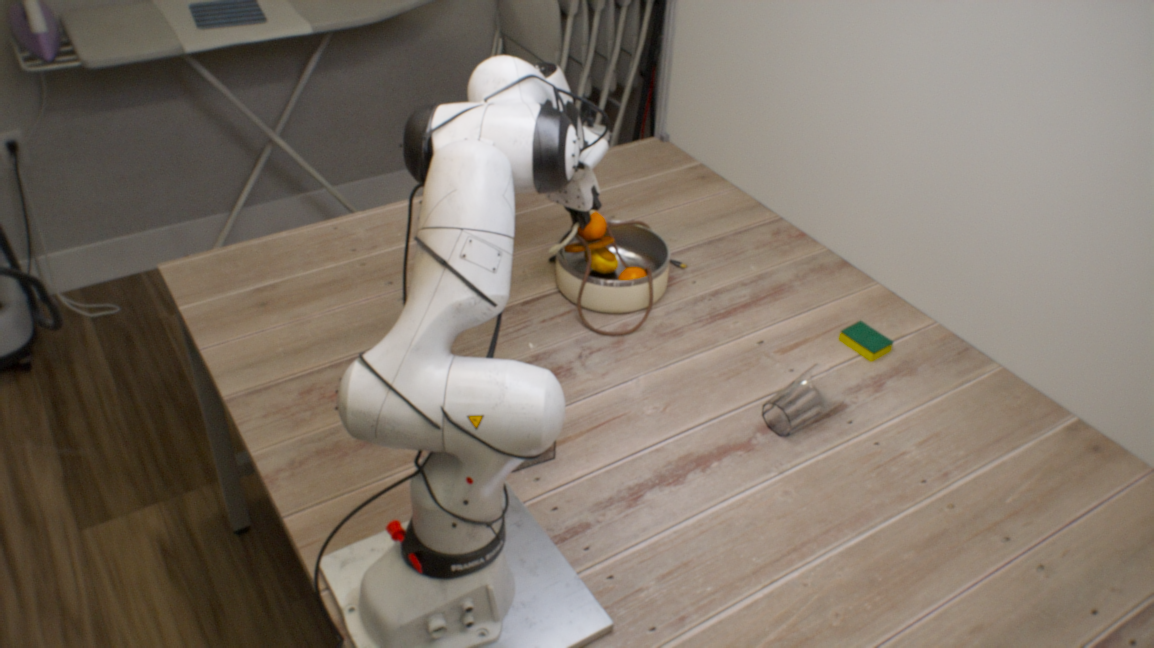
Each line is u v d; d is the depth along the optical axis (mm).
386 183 3528
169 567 2245
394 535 1203
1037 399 1694
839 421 1625
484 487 1108
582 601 1290
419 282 1075
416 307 1068
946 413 1654
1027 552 1413
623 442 1561
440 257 1060
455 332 1094
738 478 1508
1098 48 1445
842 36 1862
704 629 1282
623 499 1462
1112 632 1307
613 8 3116
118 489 2430
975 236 1733
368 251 1979
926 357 1777
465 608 1193
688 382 1689
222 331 1746
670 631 1277
